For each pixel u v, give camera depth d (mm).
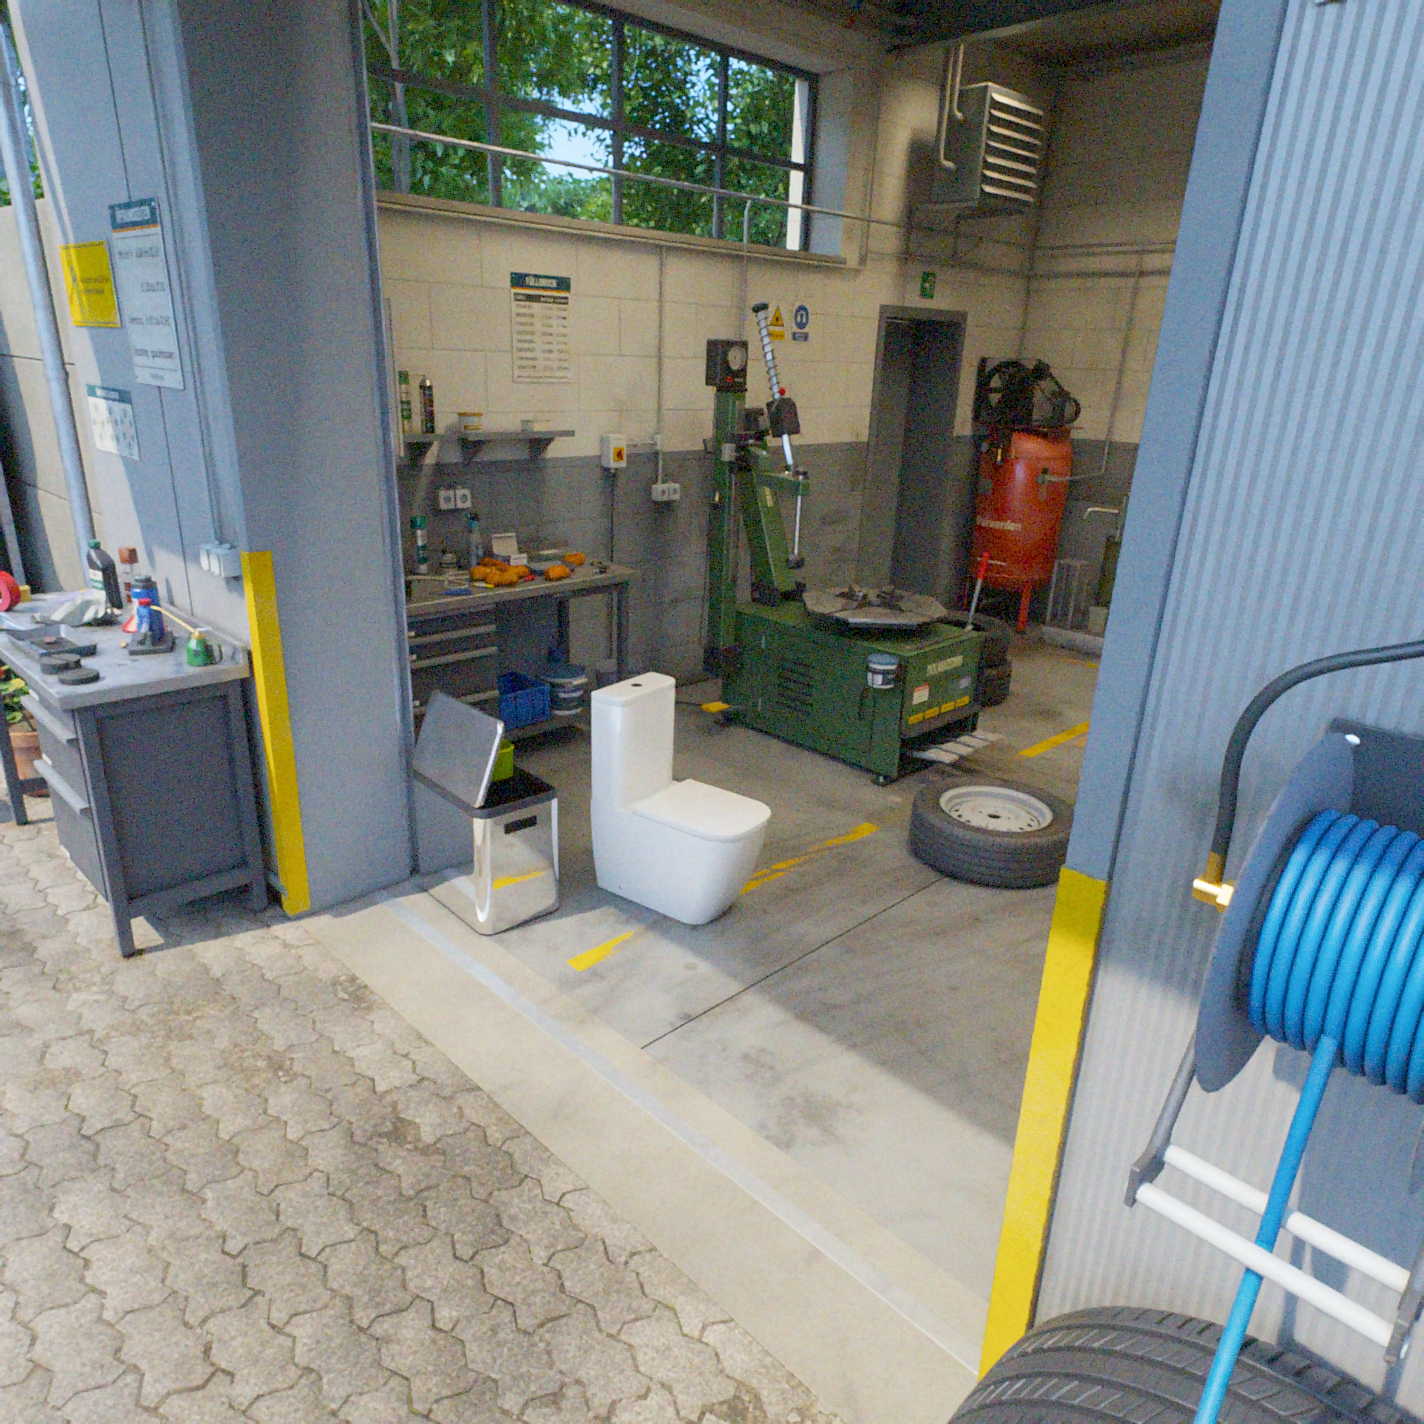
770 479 4214
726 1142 2467
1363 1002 786
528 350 4523
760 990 3056
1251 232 1000
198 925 3295
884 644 4517
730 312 5297
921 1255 2182
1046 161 6908
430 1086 2619
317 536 3054
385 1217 2229
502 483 4613
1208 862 944
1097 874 1245
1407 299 927
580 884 3621
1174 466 1081
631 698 3304
